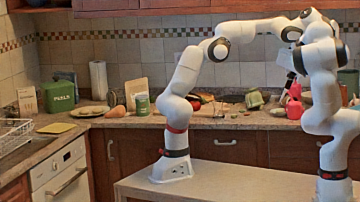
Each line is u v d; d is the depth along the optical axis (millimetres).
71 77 4418
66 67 4646
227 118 3871
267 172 3531
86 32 4543
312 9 3244
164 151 3532
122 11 4091
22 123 3950
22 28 4503
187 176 3532
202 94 4250
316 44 2854
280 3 3819
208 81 4384
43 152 3530
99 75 4438
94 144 4069
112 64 4545
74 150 3859
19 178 3369
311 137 3686
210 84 4385
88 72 4608
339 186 3040
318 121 2999
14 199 3330
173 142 3505
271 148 3764
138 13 4066
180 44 4379
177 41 4380
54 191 3561
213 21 4282
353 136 3022
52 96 4222
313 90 2872
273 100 4168
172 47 4399
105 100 4484
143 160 4004
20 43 4481
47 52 4660
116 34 4488
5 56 4322
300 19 3262
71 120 4079
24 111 4215
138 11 4063
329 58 2824
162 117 3992
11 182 3304
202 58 3492
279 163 3772
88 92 4628
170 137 3504
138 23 4425
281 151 3752
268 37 4208
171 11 4006
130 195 3499
